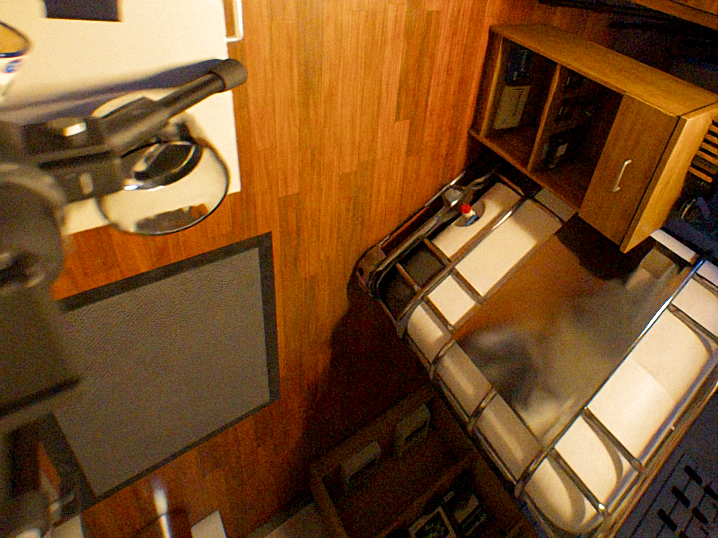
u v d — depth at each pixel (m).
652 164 1.228
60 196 0.217
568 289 1.483
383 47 1.352
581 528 1.183
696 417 1.187
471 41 1.593
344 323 1.906
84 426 1.289
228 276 1.373
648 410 1.261
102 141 0.243
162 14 0.343
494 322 1.461
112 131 0.267
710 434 3.164
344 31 1.239
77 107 0.335
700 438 3.124
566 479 1.189
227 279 1.376
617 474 1.199
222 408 1.644
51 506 0.436
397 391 2.578
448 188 1.899
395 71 1.428
